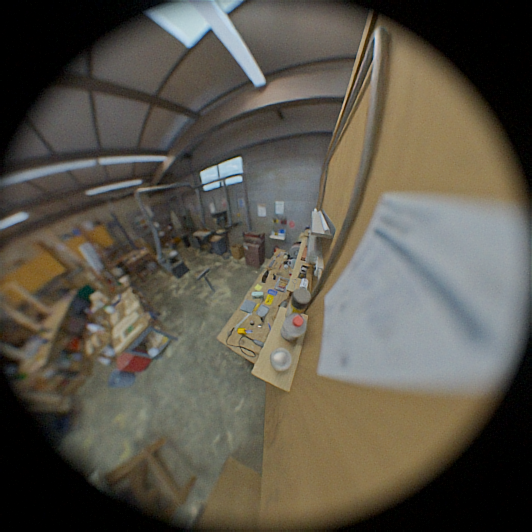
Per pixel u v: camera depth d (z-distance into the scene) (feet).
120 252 8.518
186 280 8.611
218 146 5.450
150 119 1.961
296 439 0.215
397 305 0.192
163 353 3.767
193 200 10.222
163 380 2.744
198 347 4.325
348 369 0.270
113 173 3.760
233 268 9.716
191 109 2.392
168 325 5.141
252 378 3.304
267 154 4.889
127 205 8.237
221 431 1.608
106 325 2.327
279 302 3.530
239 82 1.468
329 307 0.744
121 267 9.122
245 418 2.044
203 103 2.221
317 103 1.492
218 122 2.695
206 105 2.363
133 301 3.663
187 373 3.237
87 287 4.027
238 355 4.134
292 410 0.441
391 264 0.254
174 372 3.153
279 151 4.531
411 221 0.176
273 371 0.880
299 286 1.999
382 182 0.308
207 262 10.803
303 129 3.281
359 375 0.208
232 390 2.887
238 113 2.284
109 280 4.193
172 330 4.916
